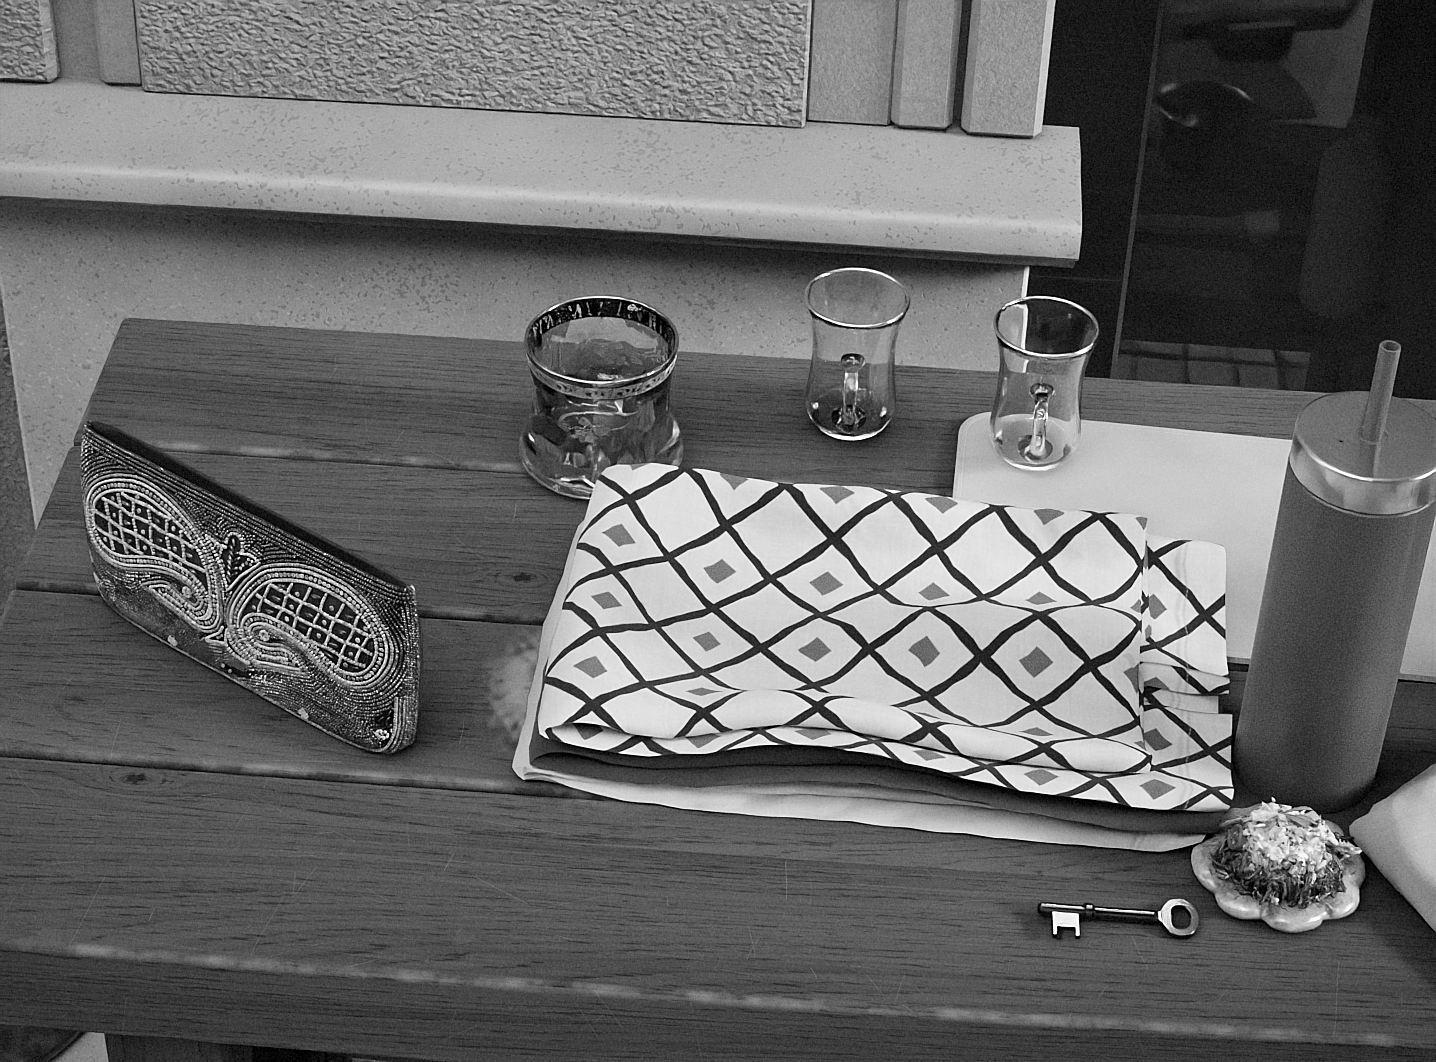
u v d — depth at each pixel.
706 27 1.692
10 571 2.515
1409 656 1.510
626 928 1.345
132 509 1.450
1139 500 1.609
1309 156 3.243
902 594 1.499
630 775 1.409
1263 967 1.336
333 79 1.729
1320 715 1.378
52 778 1.411
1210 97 3.342
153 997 1.338
